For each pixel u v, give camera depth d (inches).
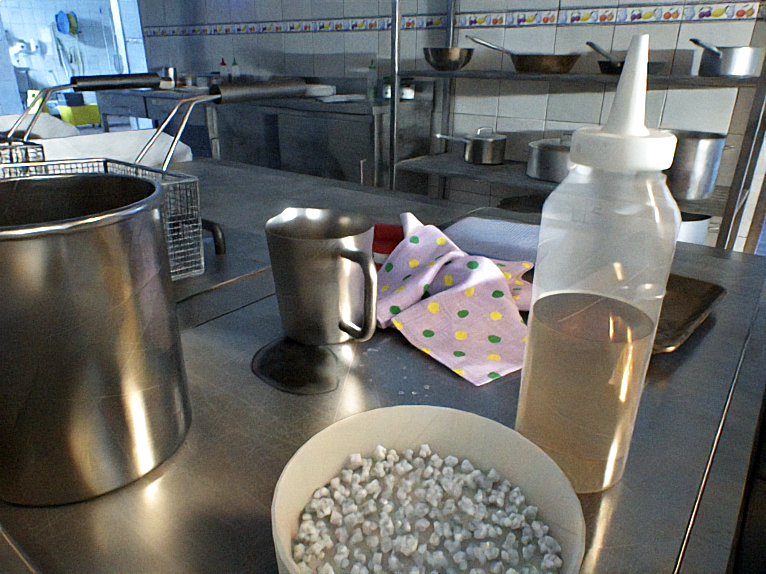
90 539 11.70
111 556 11.31
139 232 11.85
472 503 9.71
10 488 12.26
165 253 13.21
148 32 170.07
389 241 25.02
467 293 21.09
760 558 11.53
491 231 31.41
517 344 19.34
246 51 146.54
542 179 90.28
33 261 10.34
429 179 123.66
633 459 14.19
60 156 44.76
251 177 46.88
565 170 87.72
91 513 12.37
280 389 17.04
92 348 11.48
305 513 9.43
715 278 26.02
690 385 17.44
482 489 10.02
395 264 23.72
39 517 12.25
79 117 337.24
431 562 8.12
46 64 388.72
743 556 11.59
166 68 160.82
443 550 8.77
